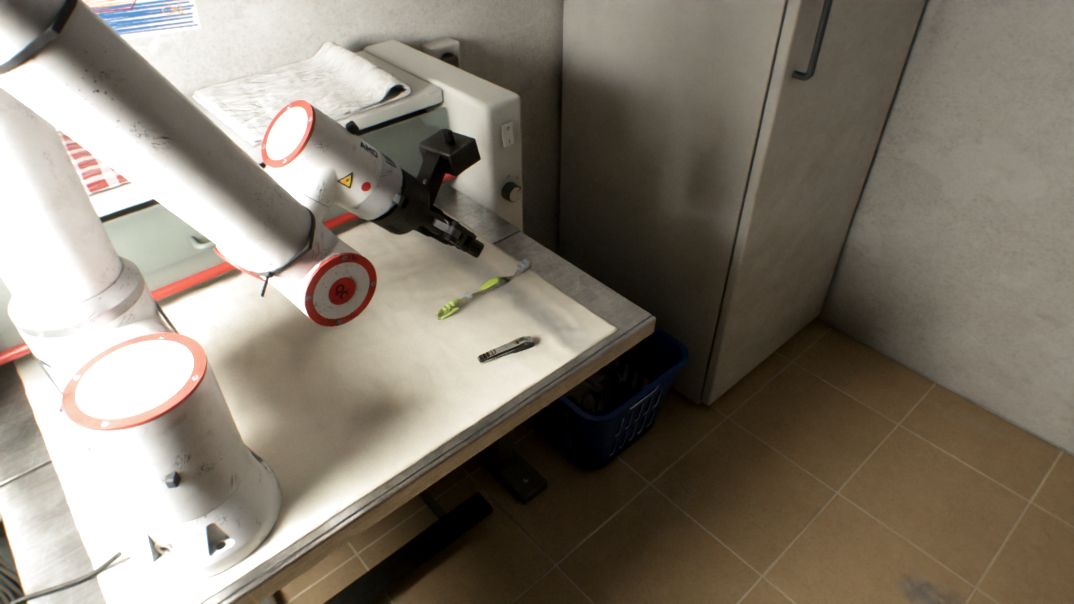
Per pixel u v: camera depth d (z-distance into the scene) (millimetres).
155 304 705
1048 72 1476
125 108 456
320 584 1525
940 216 1781
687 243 1668
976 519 1635
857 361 2065
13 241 567
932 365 1979
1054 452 1788
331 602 1398
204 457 611
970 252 1762
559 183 1988
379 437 803
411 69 1223
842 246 2039
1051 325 1687
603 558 1566
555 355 911
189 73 1174
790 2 1218
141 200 910
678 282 1751
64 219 584
